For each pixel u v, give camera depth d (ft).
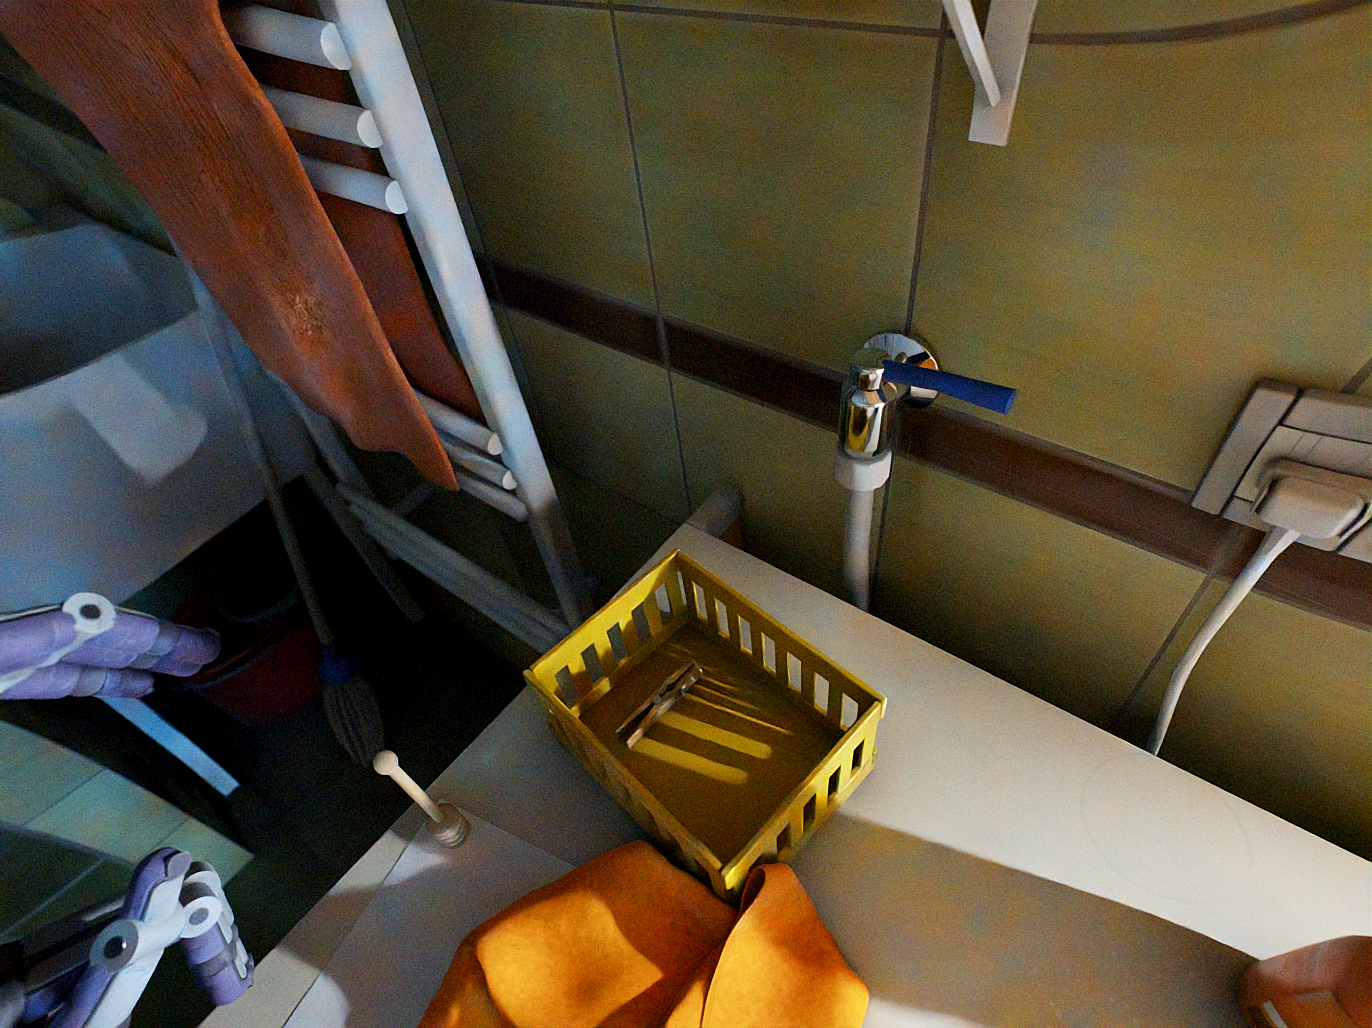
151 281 4.386
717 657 1.731
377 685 5.376
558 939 1.322
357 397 2.393
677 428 2.142
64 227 4.256
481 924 1.346
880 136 1.223
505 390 2.043
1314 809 1.594
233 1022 1.360
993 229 1.207
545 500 2.363
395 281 2.071
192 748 4.539
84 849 3.772
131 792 3.797
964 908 1.345
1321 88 0.903
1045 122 1.058
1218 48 0.920
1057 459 1.417
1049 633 1.738
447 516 4.023
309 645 5.087
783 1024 1.214
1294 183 0.952
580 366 2.238
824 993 1.232
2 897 3.625
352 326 2.041
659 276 1.769
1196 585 1.404
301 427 4.258
